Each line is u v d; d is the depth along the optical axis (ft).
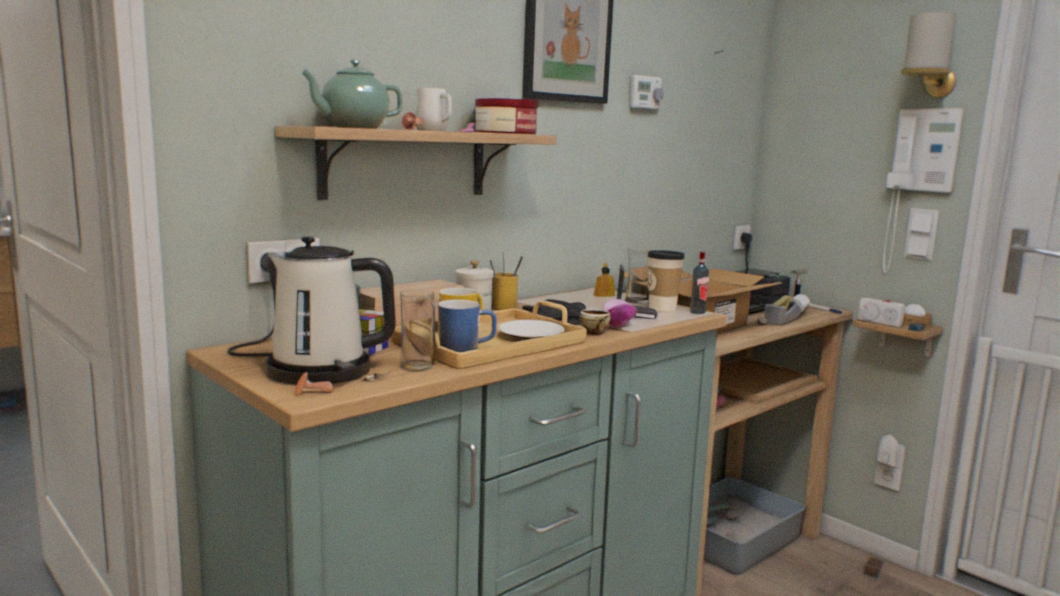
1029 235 7.398
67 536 6.864
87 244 5.218
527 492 5.298
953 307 7.655
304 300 4.304
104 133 4.705
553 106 6.716
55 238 5.981
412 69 5.715
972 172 7.395
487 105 5.819
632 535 6.216
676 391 6.281
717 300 7.092
